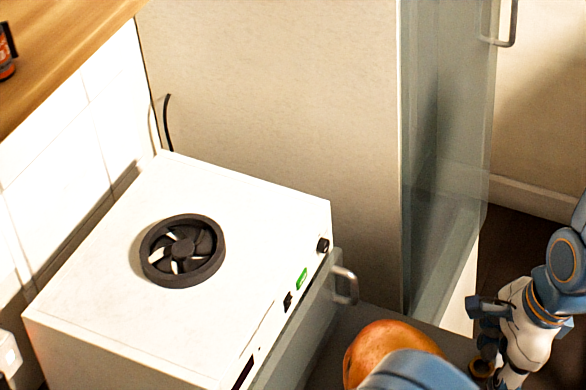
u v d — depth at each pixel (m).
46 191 1.117
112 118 1.211
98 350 1.006
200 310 1.034
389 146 1.162
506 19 2.219
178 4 1.166
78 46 0.796
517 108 2.359
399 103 1.120
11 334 1.063
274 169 1.275
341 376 1.202
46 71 0.770
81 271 1.077
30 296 1.131
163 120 1.274
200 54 1.202
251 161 1.285
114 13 0.833
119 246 1.106
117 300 1.046
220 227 1.107
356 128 1.167
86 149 1.173
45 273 1.149
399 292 1.320
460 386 0.558
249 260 1.088
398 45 1.067
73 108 1.131
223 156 1.302
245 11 1.128
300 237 1.114
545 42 2.213
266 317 1.048
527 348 1.087
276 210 1.148
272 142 1.245
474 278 1.837
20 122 0.747
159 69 1.251
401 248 1.273
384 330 1.123
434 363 0.568
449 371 0.564
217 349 0.996
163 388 0.997
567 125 2.327
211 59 1.200
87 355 1.023
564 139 2.356
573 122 2.315
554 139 2.369
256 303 1.041
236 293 1.052
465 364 1.214
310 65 1.136
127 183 1.278
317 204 1.155
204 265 1.063
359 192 1.233
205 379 0.968
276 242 1.109
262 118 1.225
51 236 1.145
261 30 1.135
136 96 1.262
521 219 2.517
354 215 1.264
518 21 2.209
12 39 0.767
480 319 1.190
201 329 1.015
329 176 1.239
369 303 1.290
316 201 1.159
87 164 1.182
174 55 1.223
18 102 0.741
